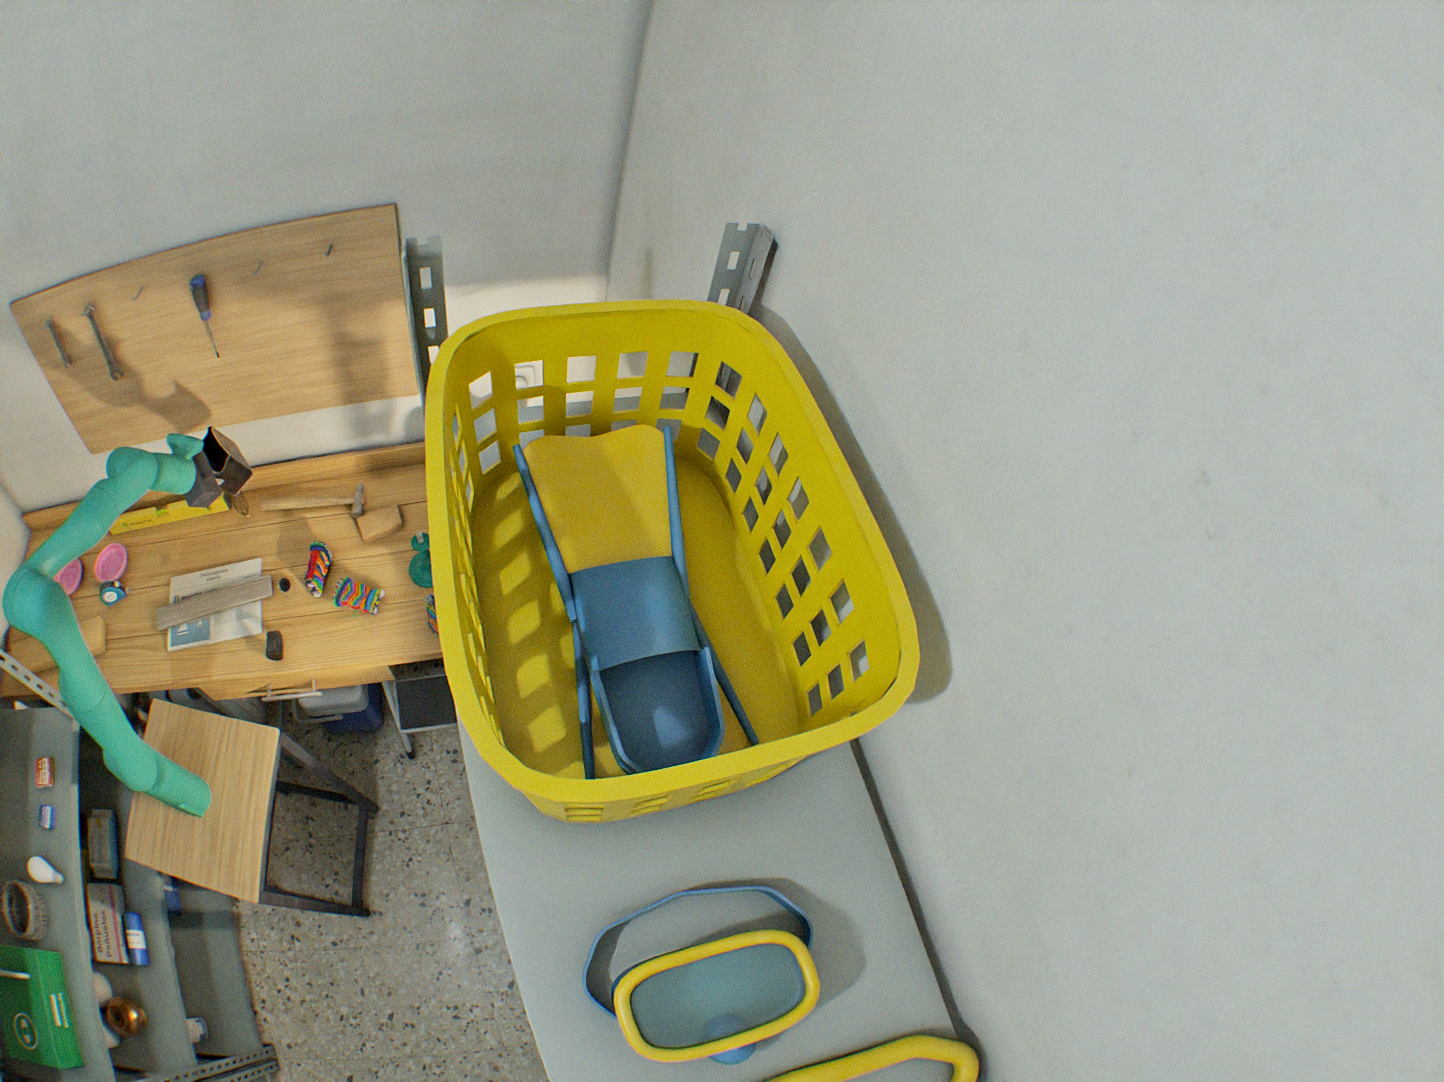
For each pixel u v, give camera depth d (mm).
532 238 1244
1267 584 219
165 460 857
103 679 679
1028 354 353
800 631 584
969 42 325
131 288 892
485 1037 1509
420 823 1886
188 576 1280
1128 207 260
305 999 1400
